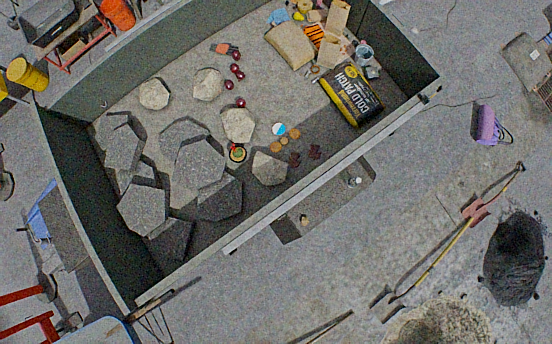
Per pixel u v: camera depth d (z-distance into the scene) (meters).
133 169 1.606
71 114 1.555
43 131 1.235
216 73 1.702
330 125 1.785
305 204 1.594
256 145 1.761
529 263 1.981
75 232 1.408
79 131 1.666
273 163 1.605
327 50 1.644
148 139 1.763
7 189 2.272
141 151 1.653
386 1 2.496
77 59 2.534
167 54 1.754
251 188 1.719
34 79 2.287
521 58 2.488
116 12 2.268
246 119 1.667
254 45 1.871
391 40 1.580
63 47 2.461
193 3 1.498
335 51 1.625
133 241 1.557
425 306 2.184
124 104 1.801
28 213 2.262
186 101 1.804
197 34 1.776
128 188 1.534
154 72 1.821
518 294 2.103
